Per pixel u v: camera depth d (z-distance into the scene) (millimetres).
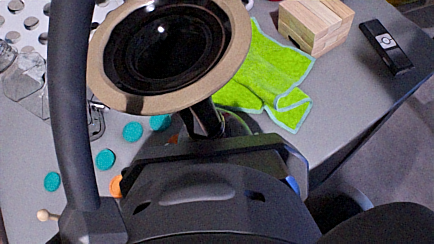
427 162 1068
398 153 1118
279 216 69
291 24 351
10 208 345
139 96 104
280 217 68
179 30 134
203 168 93
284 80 345
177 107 98
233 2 118
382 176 1090
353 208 873
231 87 366
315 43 330
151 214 70
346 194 929
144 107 100
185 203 71
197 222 61
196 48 134
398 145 1134
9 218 338
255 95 355
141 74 117
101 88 109
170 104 99
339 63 358
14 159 383
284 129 330
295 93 332
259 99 351
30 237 319
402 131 1159
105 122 381
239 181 84
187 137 224
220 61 105
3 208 347
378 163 1119
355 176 1117
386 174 1090
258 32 398
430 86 1227
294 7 339
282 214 71
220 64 103
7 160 385
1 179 371
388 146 1143
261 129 335
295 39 364
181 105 98
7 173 374
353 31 379
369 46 362
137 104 102
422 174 1051
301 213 80
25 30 331
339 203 904
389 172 1091
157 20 131
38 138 392
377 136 1174
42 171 363
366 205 881
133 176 158
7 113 433
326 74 353
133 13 132
